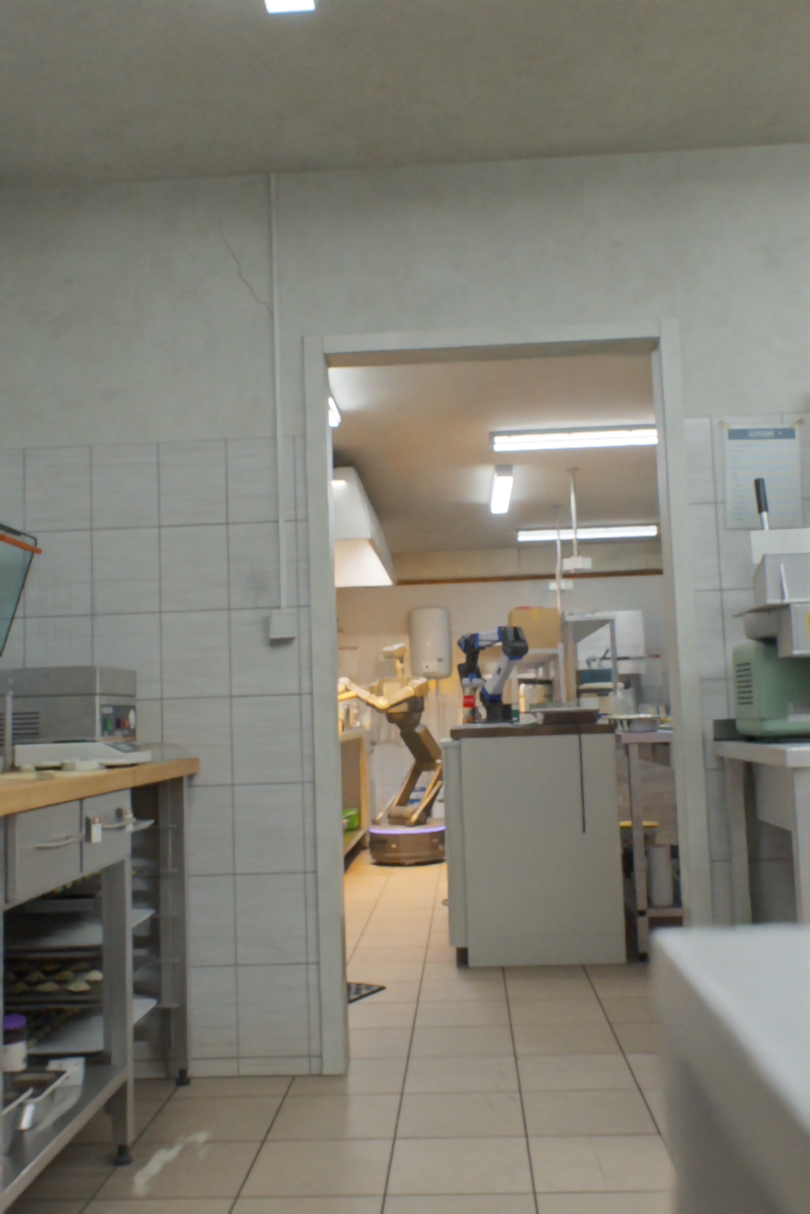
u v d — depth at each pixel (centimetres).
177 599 321.3
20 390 329.8
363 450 680.7
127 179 332.3
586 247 325.2
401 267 327.4
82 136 307.2
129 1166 248.3
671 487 316.0
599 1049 321.6
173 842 307.8
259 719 317.0
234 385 326.7
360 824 830.8
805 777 240.7
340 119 303.1
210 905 312.9
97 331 330.2
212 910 312.7
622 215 325.5
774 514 314.6
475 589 1123.1
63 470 326.6
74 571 323.6
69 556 324.1
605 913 431.0
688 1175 43.2
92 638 321.6
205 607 320.7
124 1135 249.1
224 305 329.0
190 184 333.0
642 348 329.0
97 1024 283.7
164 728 318.1
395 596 1126.5
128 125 302.4
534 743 438.3
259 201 331.4
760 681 270.5
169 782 309.0
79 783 217.6
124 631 321.2
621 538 1070.4
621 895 431.4
